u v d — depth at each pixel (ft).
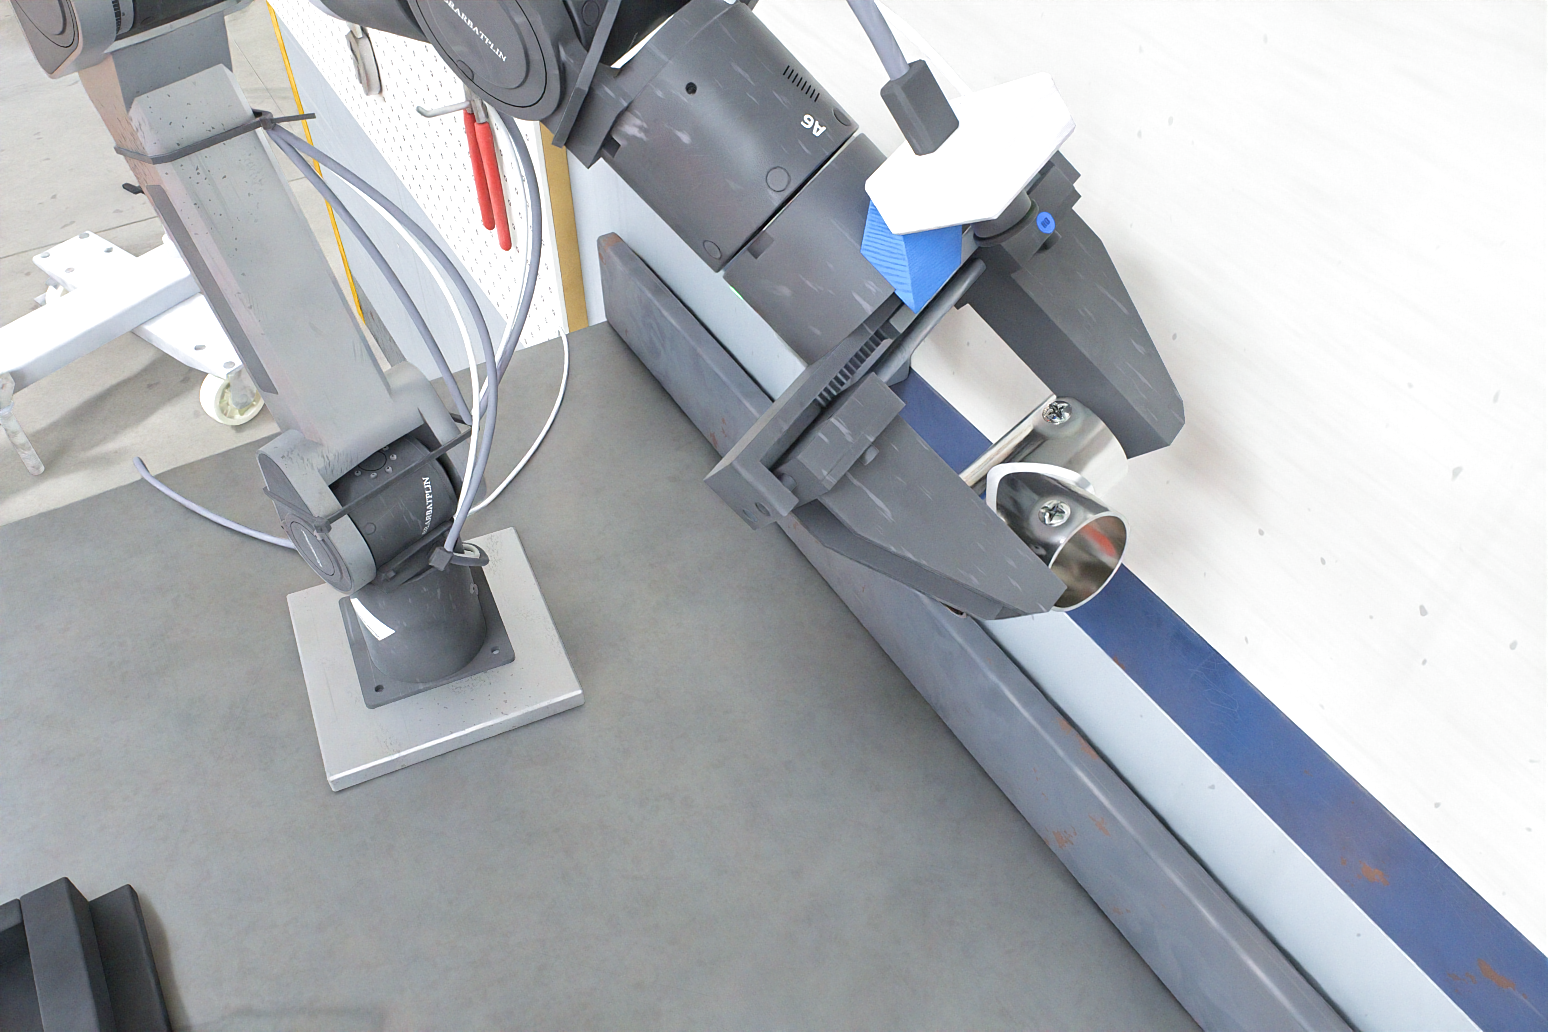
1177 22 1.355
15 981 1.951
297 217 1.877
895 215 0.947
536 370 3.108
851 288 1.060
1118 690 1.954
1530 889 1.380
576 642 2.494
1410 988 1.617
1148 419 1.192
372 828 2.193
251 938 2.047
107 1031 1.842
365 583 2.076
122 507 2.753
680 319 2.831
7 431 6.759
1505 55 1.061
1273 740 1.670
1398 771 1.489
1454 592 1.319
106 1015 1.871
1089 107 1.523
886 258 1.030
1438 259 1.188
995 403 1.953
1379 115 1.186
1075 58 1.512
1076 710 2.089
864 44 1.896
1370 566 1.407
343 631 2.447
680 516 2.748
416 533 2.111
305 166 1.834
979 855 2.164
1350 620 1.465
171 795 2.237
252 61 10.802
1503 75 1.069
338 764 2.230
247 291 1.840
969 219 0.894
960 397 2.037
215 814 2.210
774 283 1.080
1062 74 1.543
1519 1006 1.461
